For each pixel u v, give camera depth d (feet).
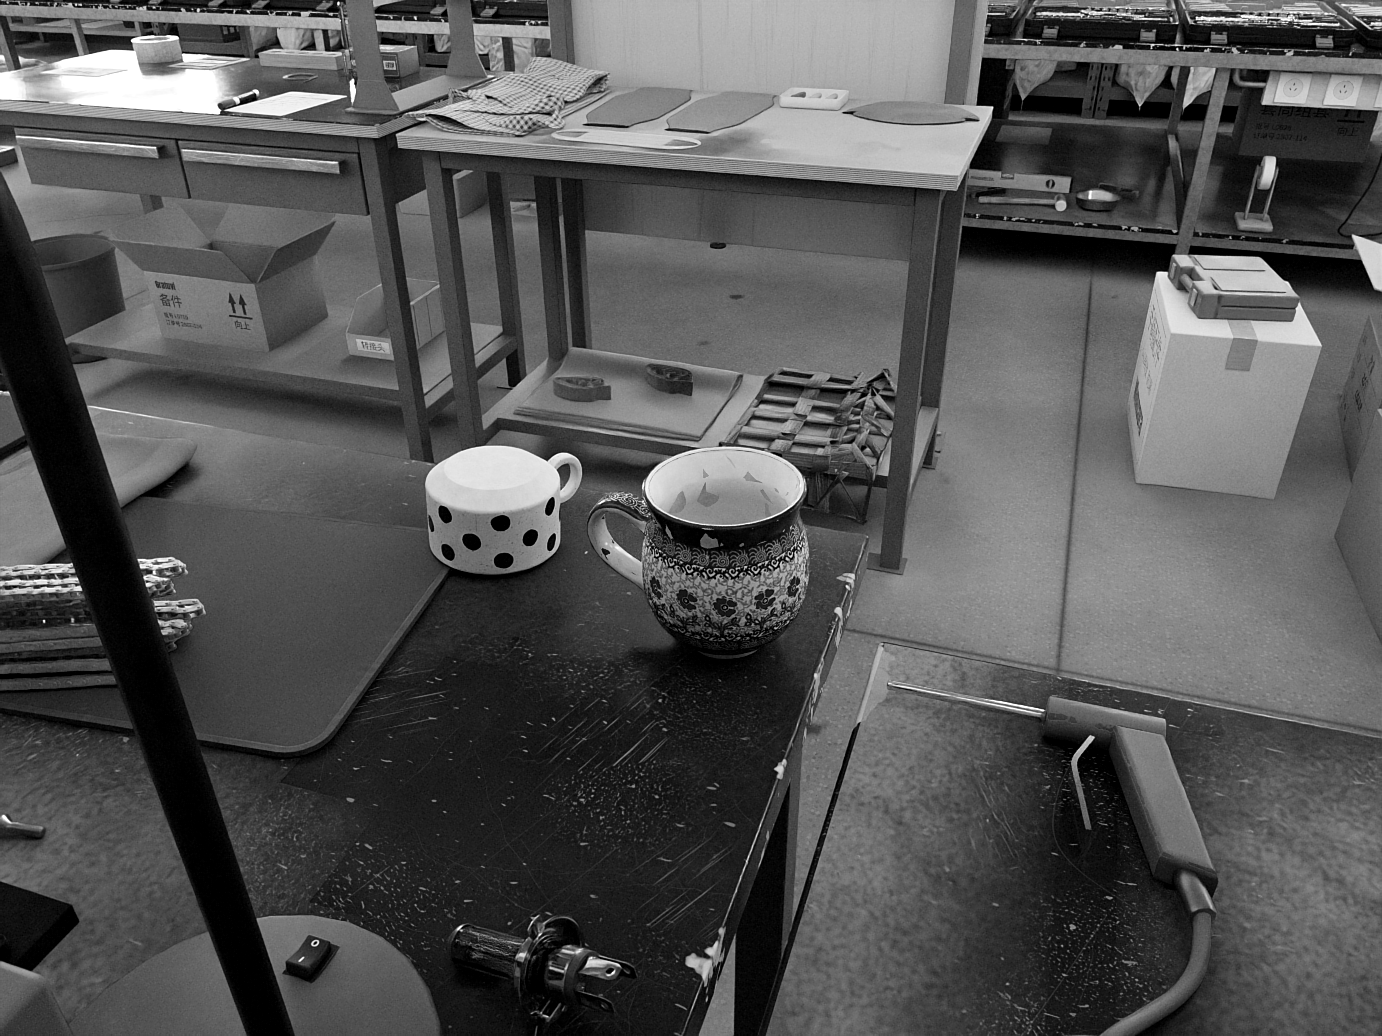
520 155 6.547
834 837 1.949
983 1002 1.671
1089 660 6.482
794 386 8.537
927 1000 1.675
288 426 9.201
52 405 0.802
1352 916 1.796
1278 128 13.791
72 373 0.814
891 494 7.004
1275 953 1.740
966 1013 1.656
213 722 1.958
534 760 1.891
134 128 7.708
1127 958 1.735
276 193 7.598
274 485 2.715
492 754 1.905
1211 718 2.205
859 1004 1.671
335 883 1.671
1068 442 8.824
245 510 2.583
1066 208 12.116
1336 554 7.412
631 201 8.610
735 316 11.237
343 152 7.292
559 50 8.055
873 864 1.899
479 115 6.894
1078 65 20.685
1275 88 10.424
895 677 2.319
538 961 1.433
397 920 1.612
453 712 1.998
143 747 0.981
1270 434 7.787
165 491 2.695
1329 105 10.353
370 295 9.288
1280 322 7.738
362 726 1.968
